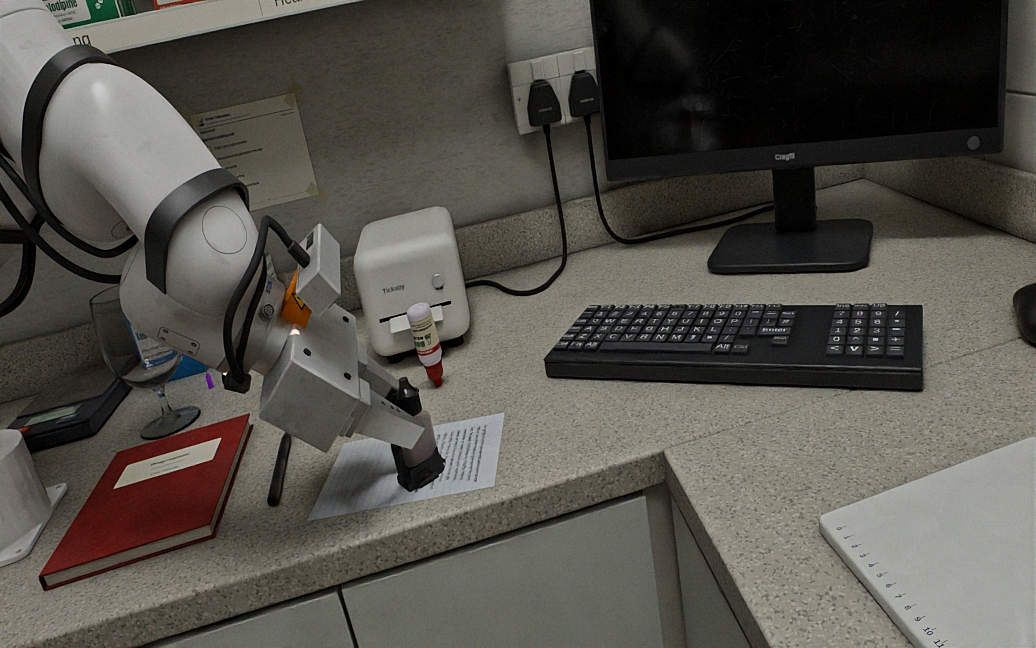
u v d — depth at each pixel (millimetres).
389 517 662
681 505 646
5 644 599
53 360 1082
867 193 1223
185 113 1044
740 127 1012
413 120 1117
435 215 992
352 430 625
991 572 471
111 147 496
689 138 1044
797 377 726
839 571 511
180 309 536
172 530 675
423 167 1141
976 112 895
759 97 991
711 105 1019
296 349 579
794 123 983
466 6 1087
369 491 704
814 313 813
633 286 1042
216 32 1023
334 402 589
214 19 826
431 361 849
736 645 559
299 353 578
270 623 645
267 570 628
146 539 670
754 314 827
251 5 831
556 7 1116
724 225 1206
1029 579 461
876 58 922
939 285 874
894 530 520
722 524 576
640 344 811
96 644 612
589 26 1135
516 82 1090
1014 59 926
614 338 836
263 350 594
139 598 622
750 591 510
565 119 1123
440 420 802
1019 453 567
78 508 773
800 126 981
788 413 694
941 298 844
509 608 697
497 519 664
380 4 1060
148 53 1011
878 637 458
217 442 814
